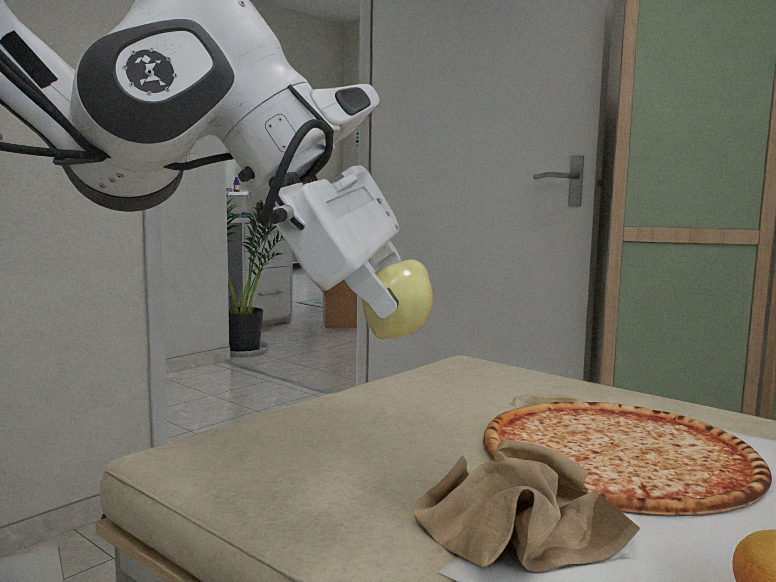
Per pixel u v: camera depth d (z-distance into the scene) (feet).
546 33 6.939
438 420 2.826
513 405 3.016
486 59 7.483
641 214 6.152
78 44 5.967
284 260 15.620
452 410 2.954
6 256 5.713
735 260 6.083
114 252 6.418
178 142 1.665
